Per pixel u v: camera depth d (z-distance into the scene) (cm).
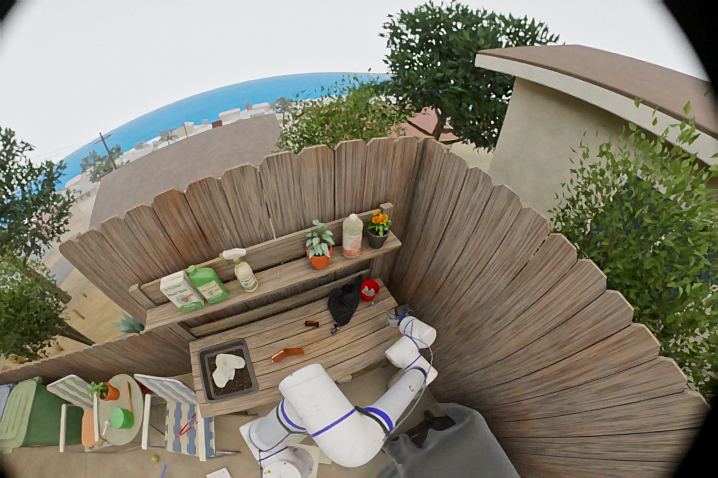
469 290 96.1
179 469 88.5
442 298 118.9
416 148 95.2
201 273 72.0
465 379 108.5
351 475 107.2
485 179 70.1
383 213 106.0
